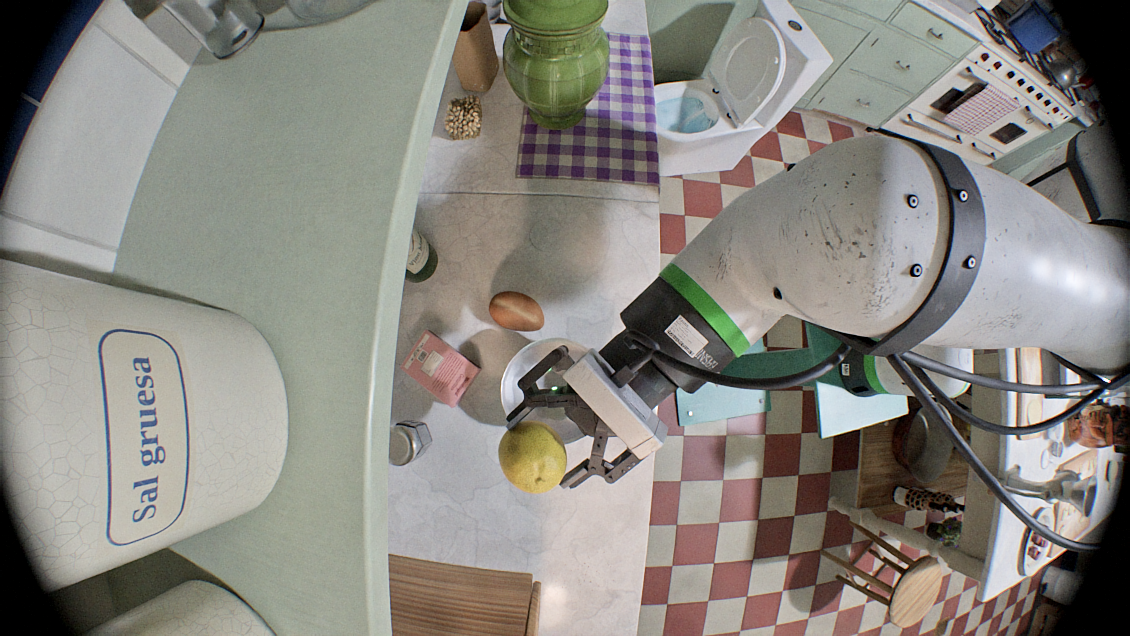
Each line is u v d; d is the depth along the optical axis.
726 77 1.112
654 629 1.215
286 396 0.136
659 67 1.400
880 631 1.158
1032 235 0.080
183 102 0.173
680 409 1.351
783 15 0.821
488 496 0.509
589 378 0.243
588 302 0.555
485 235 0.572
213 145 0.165
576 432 0.473
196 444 0.085
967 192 0.087
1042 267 0.080
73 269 0.122
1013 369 0.569
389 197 0.156
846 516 1.276
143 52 0.135
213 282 0.150
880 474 1.118
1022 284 0.085
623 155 0.594
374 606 0.129
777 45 0.830
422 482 0.512
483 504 0.507
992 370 0.641
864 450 1.136
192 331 0.098
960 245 0.089
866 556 1.238
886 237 0.098
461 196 0.584
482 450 0.520
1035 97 0.799
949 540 1.075
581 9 0.364
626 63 0.630
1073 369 0.118
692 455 1.335
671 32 1.196
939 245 0.093
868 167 0.101
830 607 1.202
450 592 0.415
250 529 0.131
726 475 1.320
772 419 1.353
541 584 0.486
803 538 1.267
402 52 0.171
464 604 0.392
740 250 0.207
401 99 0.165
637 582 0.486
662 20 1.144
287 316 0.147
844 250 0.110
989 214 0.086
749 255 0.193
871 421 0.616
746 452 1.334
